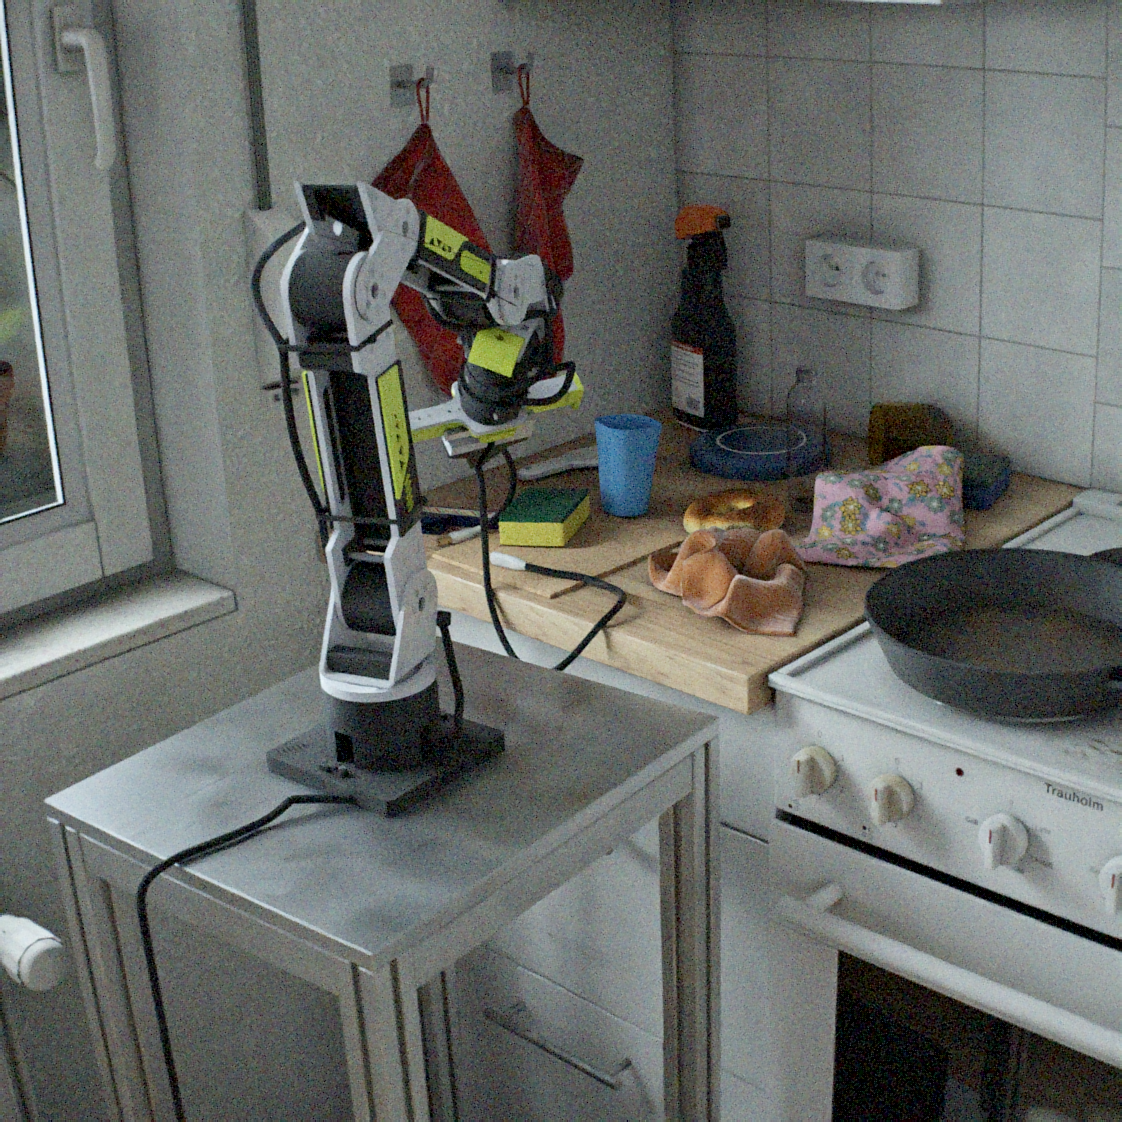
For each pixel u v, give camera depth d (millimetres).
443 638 1402
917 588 1557
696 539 1639
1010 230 1853
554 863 1308
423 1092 1224
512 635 1743
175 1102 1315
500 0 1894
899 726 1393
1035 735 1362
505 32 1910
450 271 1362
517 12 1917
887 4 1878
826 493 1783
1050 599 1562
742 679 1476
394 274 1277
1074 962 1328
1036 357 1876
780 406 2158
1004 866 1364
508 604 1670
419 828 1308
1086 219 1783
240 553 1803
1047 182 1803
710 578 1614
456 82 1875
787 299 2102
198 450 1788
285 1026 1994
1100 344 1814
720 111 2090
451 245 1356
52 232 1679
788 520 1825
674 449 2073
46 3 1603
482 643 1781
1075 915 1326
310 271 1244
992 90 1817
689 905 1497
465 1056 2033
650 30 2080
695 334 2083
